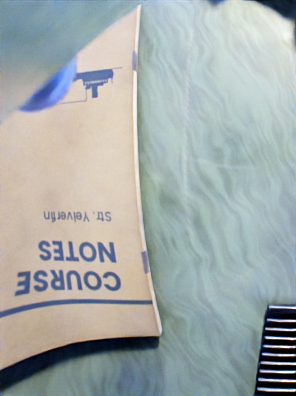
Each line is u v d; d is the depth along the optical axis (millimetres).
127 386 104
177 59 155
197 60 156
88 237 117
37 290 104
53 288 105
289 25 171
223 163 144
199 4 166
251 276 131
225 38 162
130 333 106
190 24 162
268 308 124
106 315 107
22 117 125
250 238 136
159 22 159
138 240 121
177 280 124
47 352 102
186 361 111
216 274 128
